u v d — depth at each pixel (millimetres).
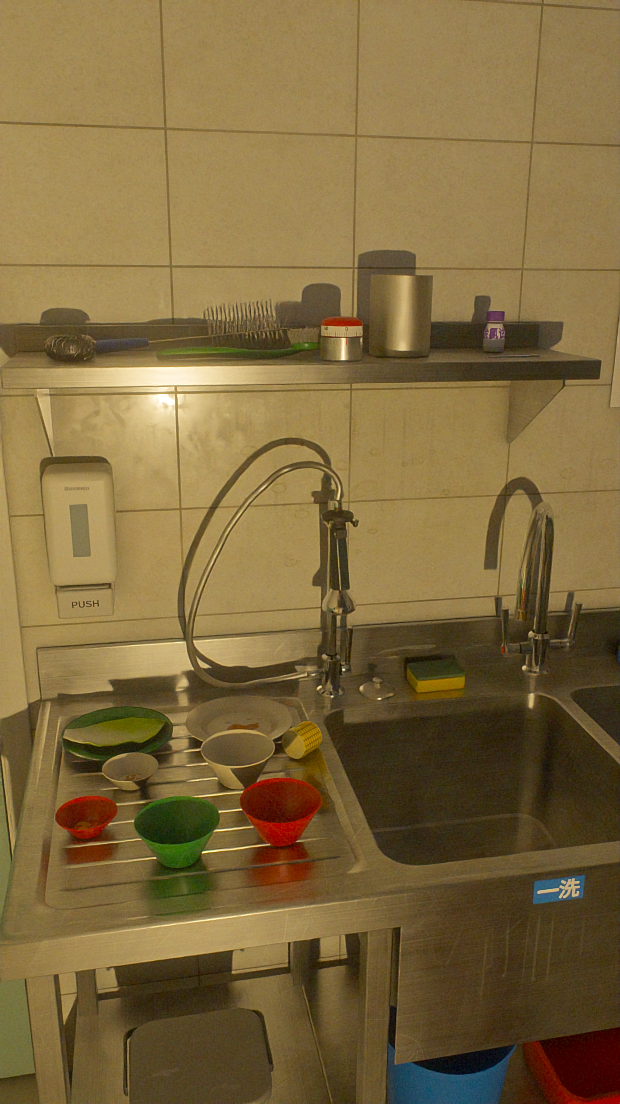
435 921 1148
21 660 1577
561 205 1537
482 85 1453
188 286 1457
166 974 1858
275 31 1370
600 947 1227
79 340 1286
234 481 1570
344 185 1457
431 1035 1214
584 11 1450
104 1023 1755
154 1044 1463
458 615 1739
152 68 1352
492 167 1495
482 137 1477
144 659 1619
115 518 1510
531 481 1684
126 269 1430
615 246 1578
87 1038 1721
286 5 1362
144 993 1862
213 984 1853
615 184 1545
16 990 1800
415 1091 1437
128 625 1612
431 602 1719
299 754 1424
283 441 1566
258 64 1379
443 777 1671
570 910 1196
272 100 1398
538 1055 1593
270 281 1480
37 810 1286
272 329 1423
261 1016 1573
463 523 1682
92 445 1503
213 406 1523
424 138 1460
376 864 1176
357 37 1395
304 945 1824
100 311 1441
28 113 1337
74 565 1462
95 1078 1636
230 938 1093
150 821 1206
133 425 1506
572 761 1576
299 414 1557
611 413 1674
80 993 1751
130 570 1581
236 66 1373
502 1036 1241
